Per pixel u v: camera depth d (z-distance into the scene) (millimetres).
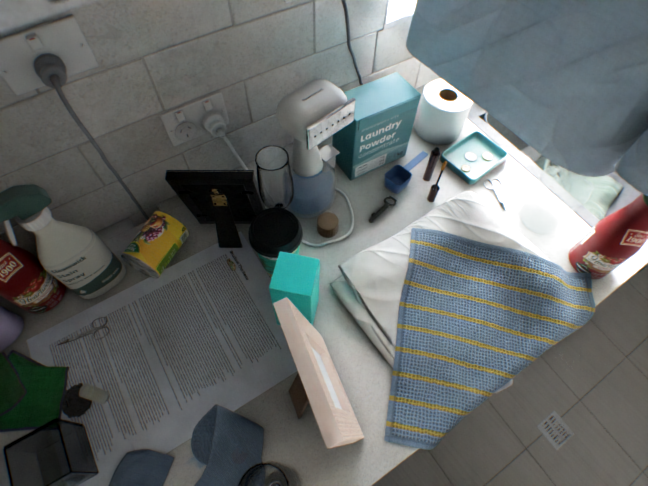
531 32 621
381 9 768
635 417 1466
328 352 663
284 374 653
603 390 1517
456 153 906
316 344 575
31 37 474
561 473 1370
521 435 1434
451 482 1355
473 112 982
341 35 763
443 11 701
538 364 1568
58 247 594
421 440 603
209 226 800
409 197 845
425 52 773
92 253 639
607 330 1644
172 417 616
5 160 580
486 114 980
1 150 566
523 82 672
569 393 1511
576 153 632
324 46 760
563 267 764
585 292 735
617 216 652
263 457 590
